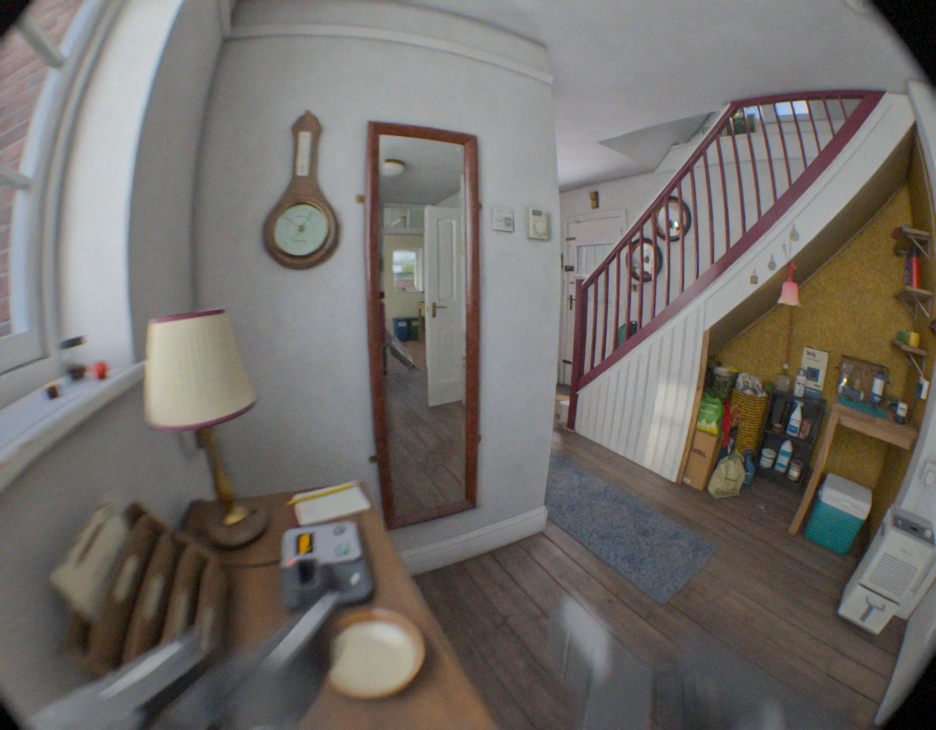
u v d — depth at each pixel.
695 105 1.268
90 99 0.247
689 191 2.274
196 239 0.797
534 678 0.834
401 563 0.491
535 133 1.177
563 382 4.268
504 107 1.097
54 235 0.297
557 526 1.679
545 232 1.267
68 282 0.344
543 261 1.320
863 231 0.947
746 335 2.057
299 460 1.085
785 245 1.110
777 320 1.780
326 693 0.254
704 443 1.779
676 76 1.060
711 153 1.939
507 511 1.539
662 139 2.184
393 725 0.224
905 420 0.599
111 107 0.286
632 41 0.901
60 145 0.232
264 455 1.029
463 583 1.325
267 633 0.323
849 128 0.503
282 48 0.715
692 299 1.720
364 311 1.077
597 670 0.059
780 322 1.758
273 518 0.574
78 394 0.270
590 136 2.085
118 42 0.219
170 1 0.236
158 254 0.553
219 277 0.858
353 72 0.847
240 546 0.476
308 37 0.735
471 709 0.248
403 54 0.889
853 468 1.166
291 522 0.569
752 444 1.868
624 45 0.948
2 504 0.093
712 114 1.880
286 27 0.673
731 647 0.713
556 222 1.308
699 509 1.616
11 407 0.192
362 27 0.795
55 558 0.147
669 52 0.889
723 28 0.571
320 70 0.800
